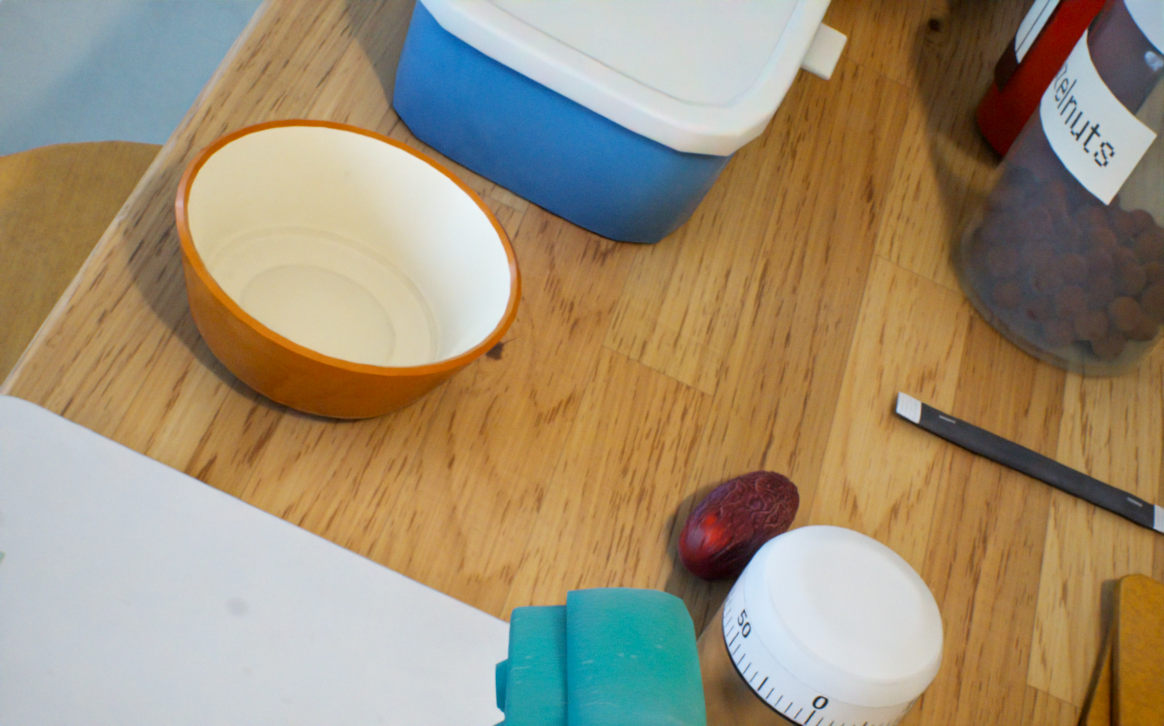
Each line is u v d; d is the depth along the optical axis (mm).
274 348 668
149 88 1457
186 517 644
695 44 811
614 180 800
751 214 864
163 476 651
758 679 650
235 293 725
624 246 824
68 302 709
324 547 655
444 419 733
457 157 818
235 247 736
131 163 1168
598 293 802
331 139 741
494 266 730
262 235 744
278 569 643
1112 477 835
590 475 739
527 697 123
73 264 1105
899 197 907
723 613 670
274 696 613
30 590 608
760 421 786
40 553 617
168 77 1448
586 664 126
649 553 725
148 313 718
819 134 916
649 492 743
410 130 826
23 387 679
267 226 745
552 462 737
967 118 964
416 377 678
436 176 744
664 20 814
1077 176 821
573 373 769
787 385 804
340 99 824
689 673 128
